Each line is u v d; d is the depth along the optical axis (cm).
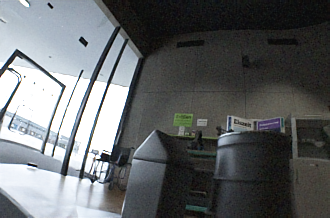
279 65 314.2
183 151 128.8
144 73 464.3
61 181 193.4
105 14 343.2
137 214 99.5
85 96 304.4
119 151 329.1
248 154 87.8
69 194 147.4
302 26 322.7
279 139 84.4
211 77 375.3
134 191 110.7
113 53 490.3
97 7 322.4
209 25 422.3
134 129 397.5
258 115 296.0
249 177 81.1
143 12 424.0
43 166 243.4
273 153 81.3
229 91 343.8
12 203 84.1
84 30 402.3
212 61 393.0
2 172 133.7
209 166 241.4
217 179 99.0
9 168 150.7
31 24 384.7
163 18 434.7
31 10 337.7
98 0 302.1
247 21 366.1
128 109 431.1
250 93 321.3
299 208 165.1
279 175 76.1
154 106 403.0
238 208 76.2
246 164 86.0
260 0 296.9
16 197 92.7
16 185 111.5
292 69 295.9
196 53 423.2
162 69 444.3
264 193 73.0
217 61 387.3
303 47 303.1
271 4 297.2
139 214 98.5
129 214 103.8
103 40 437.3
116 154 328.4
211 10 371.4
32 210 81.8
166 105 391.0
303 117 209.0
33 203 90.5
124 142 392.9
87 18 357.9
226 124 317.1
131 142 385.4
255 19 350.0
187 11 394.4
